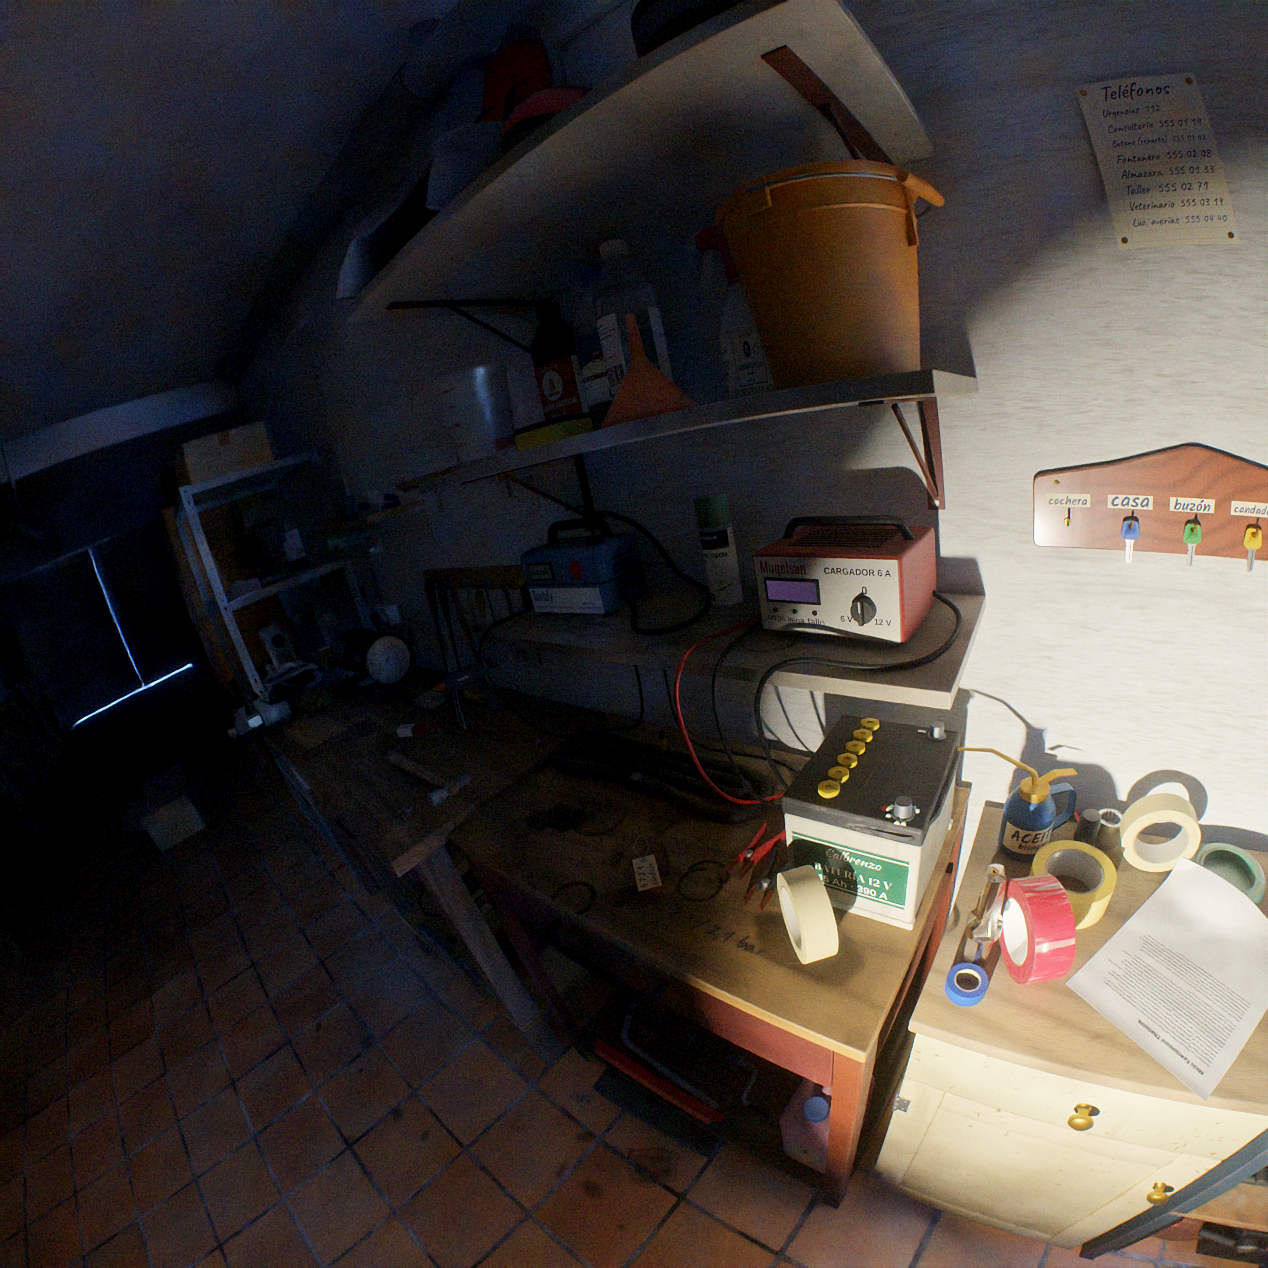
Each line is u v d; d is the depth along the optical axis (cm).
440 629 171.8
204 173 78.2
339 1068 125.7
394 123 78.4
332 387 157.7
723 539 78.4
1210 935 42.4
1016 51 32.6
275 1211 79.4
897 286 40.2
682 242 70.7
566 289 85.8
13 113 28.3
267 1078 119.7
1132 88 27.3
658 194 53.7
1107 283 41.6
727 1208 83.9
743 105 35.6
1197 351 38.2
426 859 96.2
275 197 103.3
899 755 64.3
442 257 58.0
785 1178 88.0
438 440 130.1
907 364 44.0
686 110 35.8
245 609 294.8
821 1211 78.9
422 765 120.5
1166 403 43.1
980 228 47.4
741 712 104.8
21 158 37.8
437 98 75.1
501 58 61.0
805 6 21.8
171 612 652.3
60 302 89.1
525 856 85.4
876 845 56.3
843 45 26.3
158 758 327.3
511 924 107.5
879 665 54.1
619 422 55.3
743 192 38.2
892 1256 65.4
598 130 37.2
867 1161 87.0
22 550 344.3
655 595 96.2
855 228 37.2
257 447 166.4
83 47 27.1
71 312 97.3
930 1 33.8
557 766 107.0
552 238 61.5
